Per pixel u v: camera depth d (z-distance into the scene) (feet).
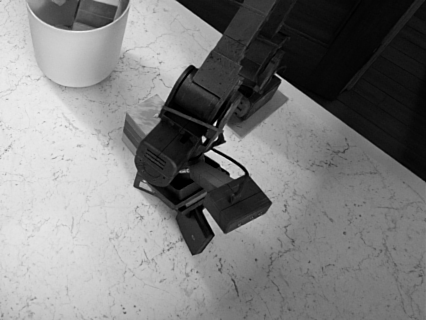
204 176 2.036
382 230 2.479
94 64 2.862
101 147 2.892
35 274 2.435
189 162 2.137
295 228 2.511
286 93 3.084
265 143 2.847
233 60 1.903
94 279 2.403
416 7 4.682
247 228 2.526
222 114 2.127
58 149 2.900
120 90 3.164
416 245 2.422
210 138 1.973
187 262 2.431
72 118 3.041
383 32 4.732
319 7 5.104
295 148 2.814
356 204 2.576
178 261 2.437
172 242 2.500
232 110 1.938
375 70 6.013
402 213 2.531
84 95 3.154
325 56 5.380
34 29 2.808
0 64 3.372
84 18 2.775
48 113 3.076
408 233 2.462
